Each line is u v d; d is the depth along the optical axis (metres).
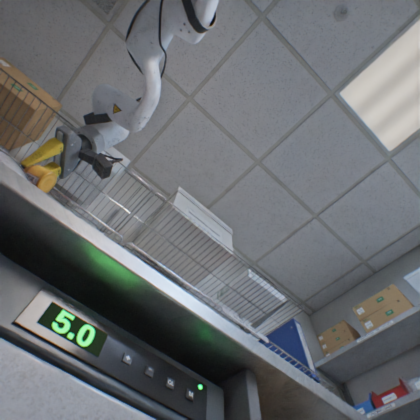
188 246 1.329
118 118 0.656
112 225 1.294
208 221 1.427
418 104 1.688
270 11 1.516
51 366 0.263
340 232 2.078
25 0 1.537
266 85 1.676
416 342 1.625
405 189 1.917
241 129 1.792
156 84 0.642
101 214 1.425
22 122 1.111
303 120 1.760
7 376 0.234
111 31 1.586
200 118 1.773
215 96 1.714
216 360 0.405
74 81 1.706
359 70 1.622
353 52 1.583
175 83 1.698
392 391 1.369
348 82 1.651
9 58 1.664
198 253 1.343
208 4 0.550
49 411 0.237
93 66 1.667
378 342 1.637
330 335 1.866
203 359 0.405
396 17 1.505
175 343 0.393
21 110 1.091
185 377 0.357
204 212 1.473
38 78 1.706
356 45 1.568
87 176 1.195
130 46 0.612
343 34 1.548
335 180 1.910
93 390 0.273
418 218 2.006
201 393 0.356
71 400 0.254
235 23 1.547
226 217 2.062
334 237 2.098
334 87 1.665
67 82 1.712
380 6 1.487
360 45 1.567
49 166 0.612
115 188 1.703
